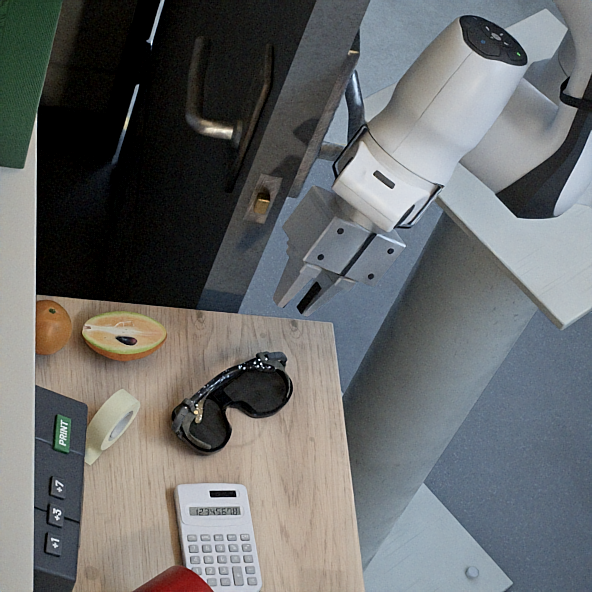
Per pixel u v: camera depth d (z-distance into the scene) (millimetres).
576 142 1450
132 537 1494
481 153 1501
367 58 3286
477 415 2833
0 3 915
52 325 1547
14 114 986
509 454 2802
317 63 1485
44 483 1378
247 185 1616
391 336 2119
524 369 2921
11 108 982
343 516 1565
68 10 2681
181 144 2137
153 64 2657
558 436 2853
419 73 1432
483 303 1970
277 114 1538
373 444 2235
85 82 2816
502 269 1763
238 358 1641
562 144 1458
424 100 1425
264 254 2920
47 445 1400
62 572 1344
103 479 1521
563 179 1476
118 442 1548
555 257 1781
